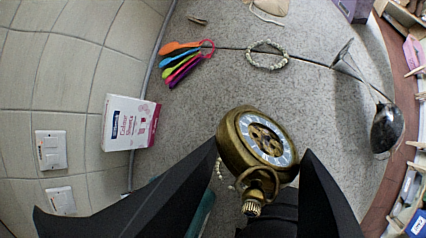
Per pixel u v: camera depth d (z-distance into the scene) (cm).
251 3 22.2
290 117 20.2
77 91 20.1
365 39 11.4
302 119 19.3
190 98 28.8
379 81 11.1
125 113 24.5
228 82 25.0
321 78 17.7
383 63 9.3
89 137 25.1
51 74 13.3
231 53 24.7
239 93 24.1
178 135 30.1
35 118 11.6
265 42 21.8
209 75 26.8
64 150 18.9
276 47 20.5
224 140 5.5
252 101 23.1
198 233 23.4
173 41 31.6
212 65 26.6
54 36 10.1
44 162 13.8
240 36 23.9
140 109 27.4
